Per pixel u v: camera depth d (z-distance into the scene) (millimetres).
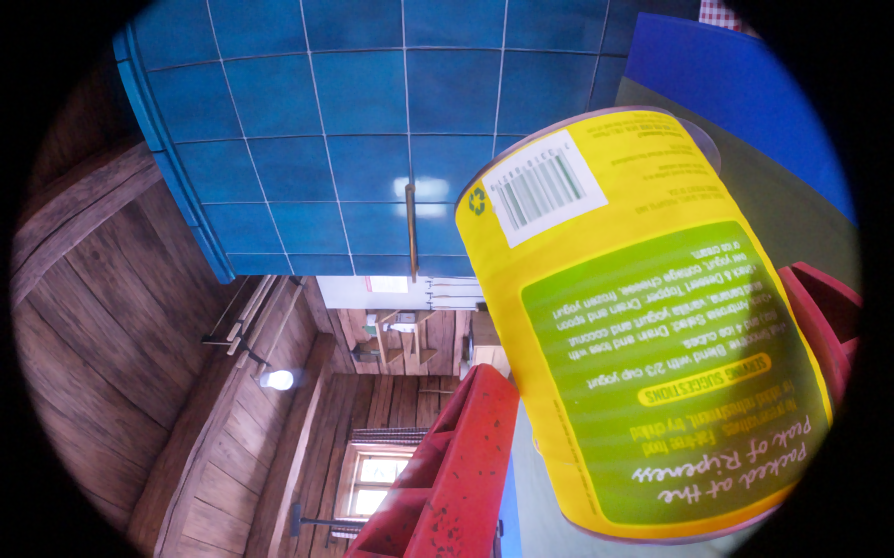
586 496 74
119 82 1055
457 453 80
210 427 1449
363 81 832
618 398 69
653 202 73
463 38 759
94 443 999
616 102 439
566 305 78
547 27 734
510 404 102
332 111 885
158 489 1187
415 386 3584
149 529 1059
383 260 1240
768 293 68
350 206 1088
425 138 932
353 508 2735
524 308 86
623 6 689
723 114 255
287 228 1152
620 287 71
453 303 2809
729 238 71
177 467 1263
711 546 235
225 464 1772
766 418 58
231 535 1745
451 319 3034
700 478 59
